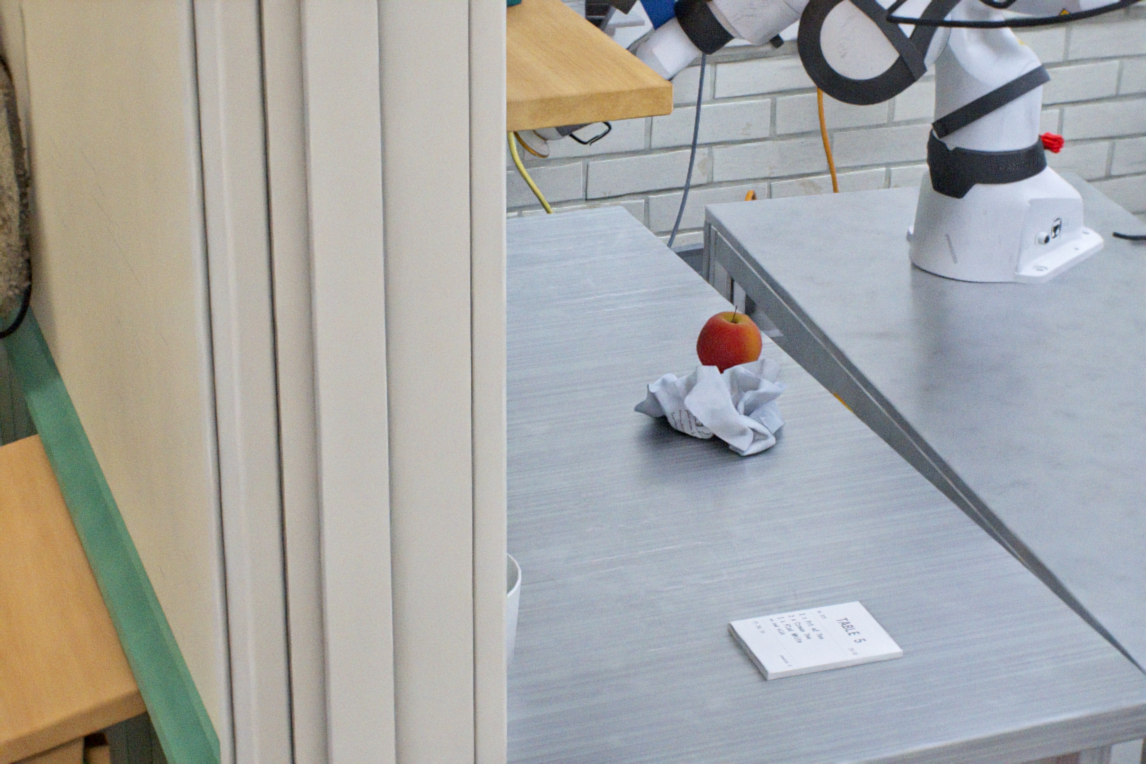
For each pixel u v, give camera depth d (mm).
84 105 1697
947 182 2538
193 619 1557
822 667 1798
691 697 1764
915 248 2603
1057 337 2422
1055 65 4238
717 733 1721
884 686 1781
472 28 1172
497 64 1184
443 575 1285
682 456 2127
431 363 1232
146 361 1593
